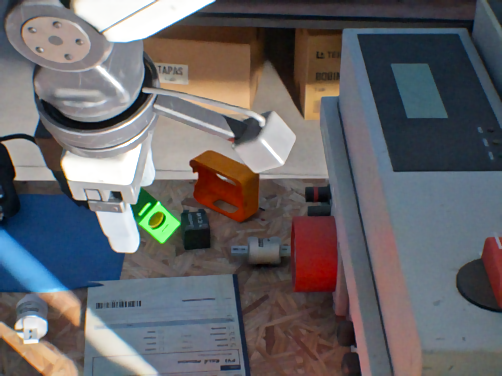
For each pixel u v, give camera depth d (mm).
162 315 1002
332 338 979
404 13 2678
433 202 770
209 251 1090
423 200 772
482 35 993
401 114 878
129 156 592
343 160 979
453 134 851
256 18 2646
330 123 1037
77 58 521
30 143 2812
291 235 1017
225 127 579
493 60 954
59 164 628
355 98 933
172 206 1158
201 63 2886
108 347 963
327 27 2652
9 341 970
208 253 1087
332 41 2807
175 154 2775
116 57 550
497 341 643
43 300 984
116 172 591
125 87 553
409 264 707
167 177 2680
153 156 2765
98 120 569
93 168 591
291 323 996
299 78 3009
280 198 1174
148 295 1026
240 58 2860
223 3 2716
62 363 946
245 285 1044
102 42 510
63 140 576
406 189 784
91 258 1077
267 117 576
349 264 855
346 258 875
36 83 554
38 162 2733
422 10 2695
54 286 1038
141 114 570
